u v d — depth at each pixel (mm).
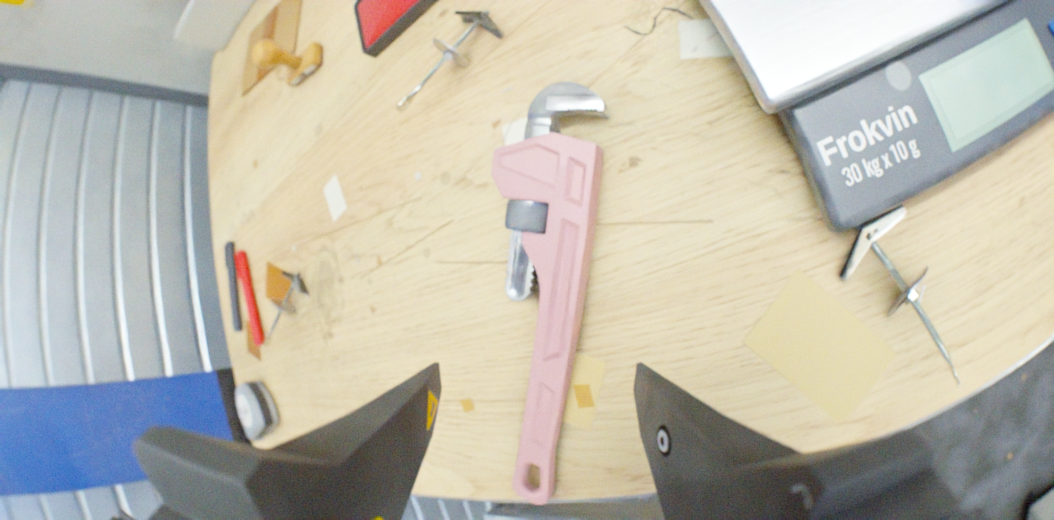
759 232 190
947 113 104
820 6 129
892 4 107
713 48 203
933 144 111
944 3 89
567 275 234
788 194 181
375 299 355
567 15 257
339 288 387
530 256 242
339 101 401
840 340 159
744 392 188
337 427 78
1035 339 74
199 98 831
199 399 532
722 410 194
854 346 154
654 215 224
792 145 179
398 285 338
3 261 383
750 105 193
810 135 148
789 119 156
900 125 121
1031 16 55
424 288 321
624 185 234
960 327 115
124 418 415
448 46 279
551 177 238
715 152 204
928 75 109
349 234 379
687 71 213
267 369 488
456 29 313
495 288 283
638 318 226
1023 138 86
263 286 491
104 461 355
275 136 485
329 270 398
